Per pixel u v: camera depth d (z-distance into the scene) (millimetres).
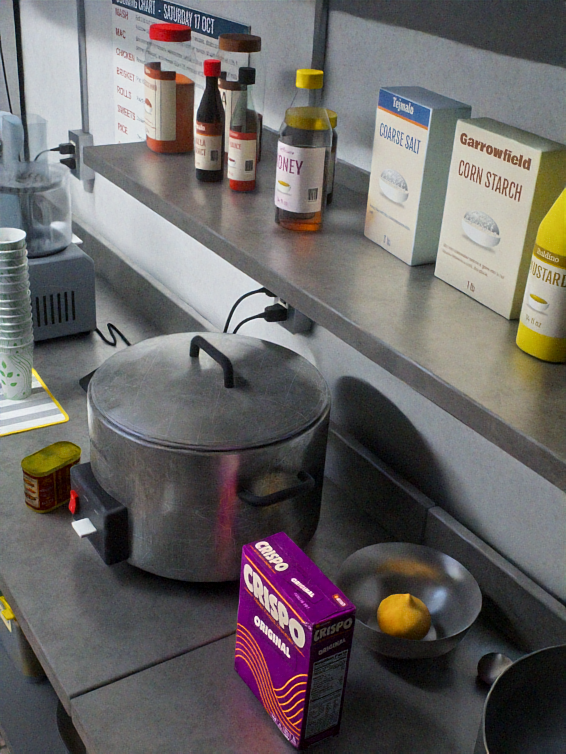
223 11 1728
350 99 1468
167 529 1339
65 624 1328
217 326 2021
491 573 1359
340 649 1106
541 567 1329
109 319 2214
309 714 1131
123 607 1365
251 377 1407
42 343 2085
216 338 1524
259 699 1206
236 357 1460
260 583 1139
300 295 1092
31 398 1866
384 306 1057
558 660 1005
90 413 1373
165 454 1279
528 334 960
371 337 991
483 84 1227
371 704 1233
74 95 2427
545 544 1313
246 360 1454
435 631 1354
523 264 1014
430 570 1397
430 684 1270
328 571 1463
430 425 1473
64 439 1748
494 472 1370
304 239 1234
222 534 1339
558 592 1311
